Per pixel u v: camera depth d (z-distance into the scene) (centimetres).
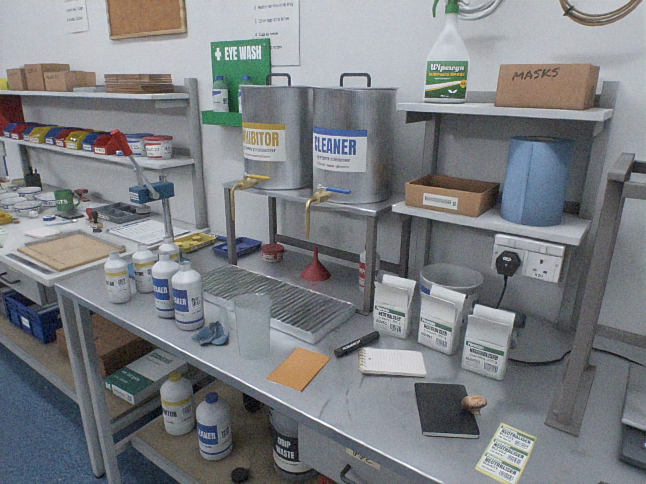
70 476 183.6
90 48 222.8
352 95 116.6
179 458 167.2
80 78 211.6
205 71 180.3
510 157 105.8
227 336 114.0
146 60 199.9
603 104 102.7
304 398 94.5
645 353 110.8
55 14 233.8
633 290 112.6
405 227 139.6
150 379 203.3
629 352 111.2
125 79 179.6
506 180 108.0
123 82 180.5
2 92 243.9
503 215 109.8
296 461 154.5
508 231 105.3
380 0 131.5
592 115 89.7
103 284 146.1
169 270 122.0
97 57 221.2
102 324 232.5
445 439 83.7
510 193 106.6
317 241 168.9
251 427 183.0
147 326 121.5
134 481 182.0
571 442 83.0
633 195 68.9
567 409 85.4
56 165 275.0
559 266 99.5
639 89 101.6
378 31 134.3
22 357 231.0
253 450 171.4
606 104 102.3
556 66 92.5
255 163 140.6
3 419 214.0
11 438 202.6
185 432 178.5
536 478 75.3
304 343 114.4
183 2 176.3
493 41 116.8
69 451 196.2
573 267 115.3
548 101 95.0
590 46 104.9
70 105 247.6
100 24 213.1
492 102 119.5
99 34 215.5
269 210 171.5
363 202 125.9
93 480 182.0
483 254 133.0
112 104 223.8
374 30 134.9
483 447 81.9
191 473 160.8
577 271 115.0
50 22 238.5
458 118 127.2
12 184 285.3
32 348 234.5
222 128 182.9
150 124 209.9
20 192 246.1
